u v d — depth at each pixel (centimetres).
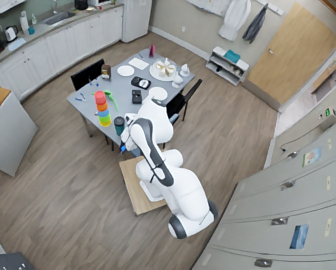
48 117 196.8
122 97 146.7
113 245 138.2
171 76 173.9
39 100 207.1
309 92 417.3
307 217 63.1
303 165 95.1
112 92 147.6
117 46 310.3
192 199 50.8
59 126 194.1
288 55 221.8
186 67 171.4
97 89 146.1
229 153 226.0
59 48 201.5
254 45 261.7
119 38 303.7
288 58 225.2
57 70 224.0
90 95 140.8
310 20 157.3
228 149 229.4
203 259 129.9
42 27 165.5
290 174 105.4
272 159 216.0
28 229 119.2
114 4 232.2
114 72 162.4
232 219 143.7
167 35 356.4
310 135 153.1
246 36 249.5
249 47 270.5
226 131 246.4
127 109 140.7
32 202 137.0
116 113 136.3
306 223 60.8
